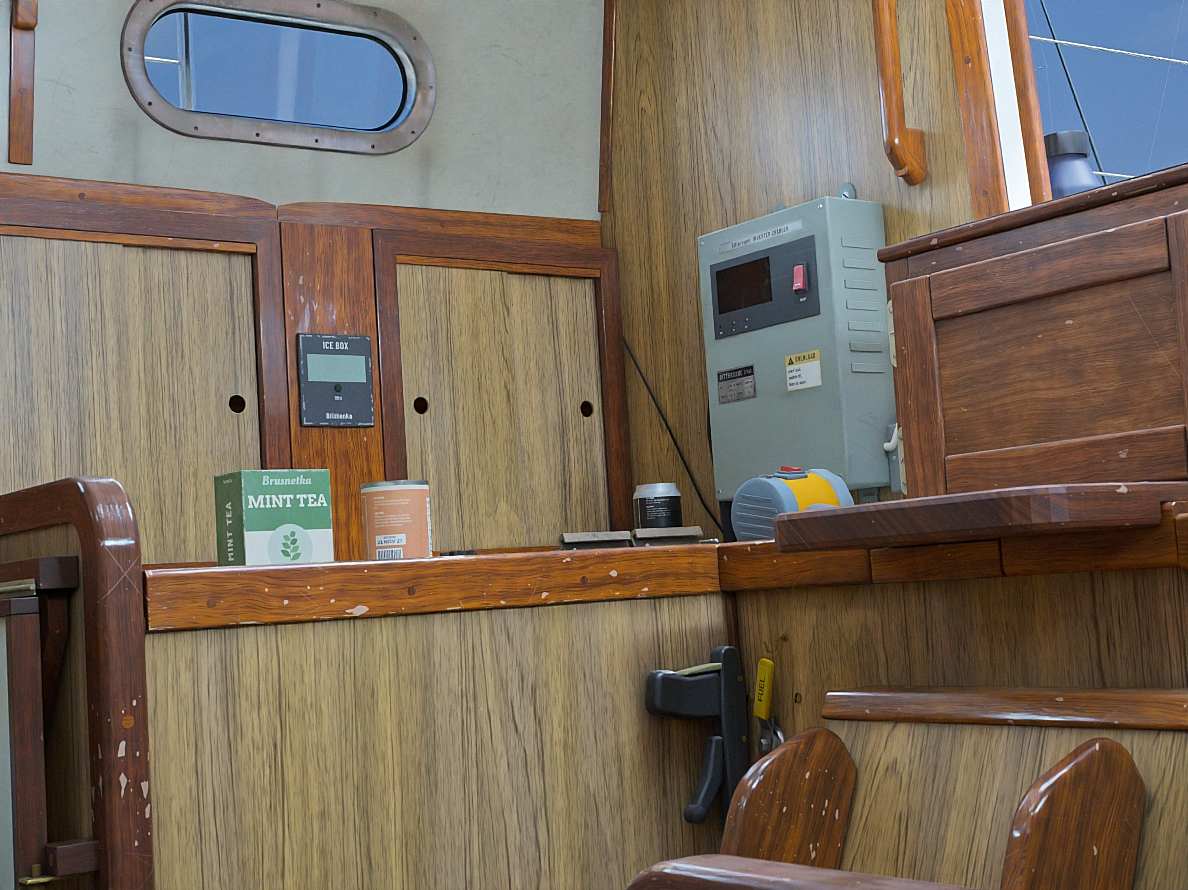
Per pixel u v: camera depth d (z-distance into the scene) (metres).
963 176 2.035
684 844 1.755
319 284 2.275
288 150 2.341
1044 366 1.627
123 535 1.429
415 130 2.443
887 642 1.645
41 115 2.146
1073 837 1.236
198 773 1.453
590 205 2.612
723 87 2.389
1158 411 1.525
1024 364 1.646
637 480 2.547
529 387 2.479
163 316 2.156
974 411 1.696
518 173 2.543
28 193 2.132
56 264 2.070
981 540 1.527
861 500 2.167
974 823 1.420
